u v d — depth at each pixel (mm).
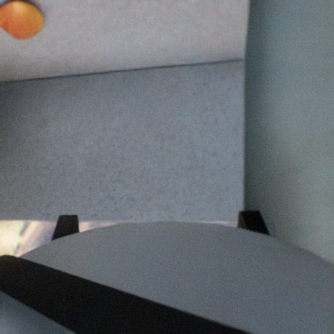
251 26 364
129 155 352
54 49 324
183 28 289
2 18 271
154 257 56
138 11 270
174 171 341
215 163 332
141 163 349
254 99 360
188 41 307
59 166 369
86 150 363
